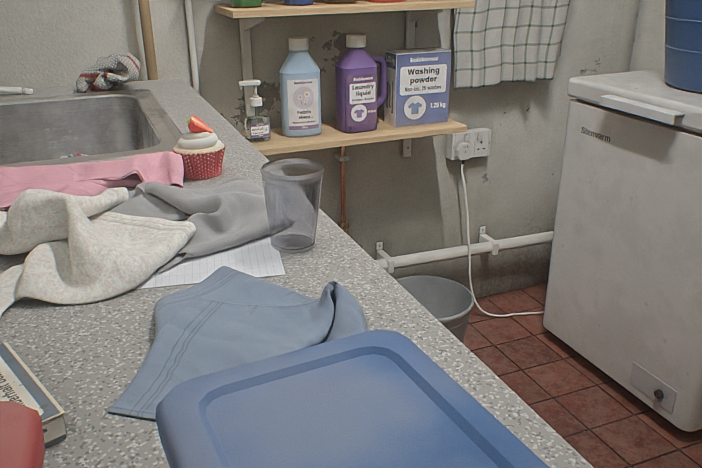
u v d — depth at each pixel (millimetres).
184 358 487
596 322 1967
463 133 2162
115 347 517
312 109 1816
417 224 2265
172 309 538
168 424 337
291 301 566
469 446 322
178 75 1798
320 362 386
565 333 2109
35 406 419
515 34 2048
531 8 2040
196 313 535
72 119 1403
